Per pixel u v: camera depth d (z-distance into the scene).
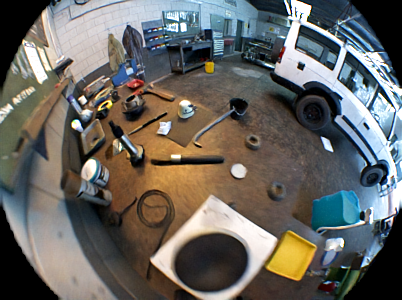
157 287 0.160
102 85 0.890
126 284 0.111
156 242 0.257
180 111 0.529
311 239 0.260
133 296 0.084
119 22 1.080
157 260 0.185
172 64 2.957
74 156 0.369
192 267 0.172
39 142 0.100
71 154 0.347
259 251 0.192
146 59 2.249
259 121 1.799
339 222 0.412
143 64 2.282
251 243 0.208
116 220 0.267
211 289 0.132
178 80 2.718
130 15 1.112
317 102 1.262
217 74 2.912
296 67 1.178
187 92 2.323
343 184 0.981
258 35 5.045
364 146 0.662
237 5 2.556
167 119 0.543
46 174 0.128
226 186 0.360
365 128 0.562
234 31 3.713
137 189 0.353
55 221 0.083
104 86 0.969
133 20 1.260
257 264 0.170
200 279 0.152
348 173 1.063
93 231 0.196
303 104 1.503
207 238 0.216
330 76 0.811
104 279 0.079
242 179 0.371
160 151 0.441
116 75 0.776
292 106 2.132
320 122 1.406
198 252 0.196
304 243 0.257
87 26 0.624
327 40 0.683
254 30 4.763
